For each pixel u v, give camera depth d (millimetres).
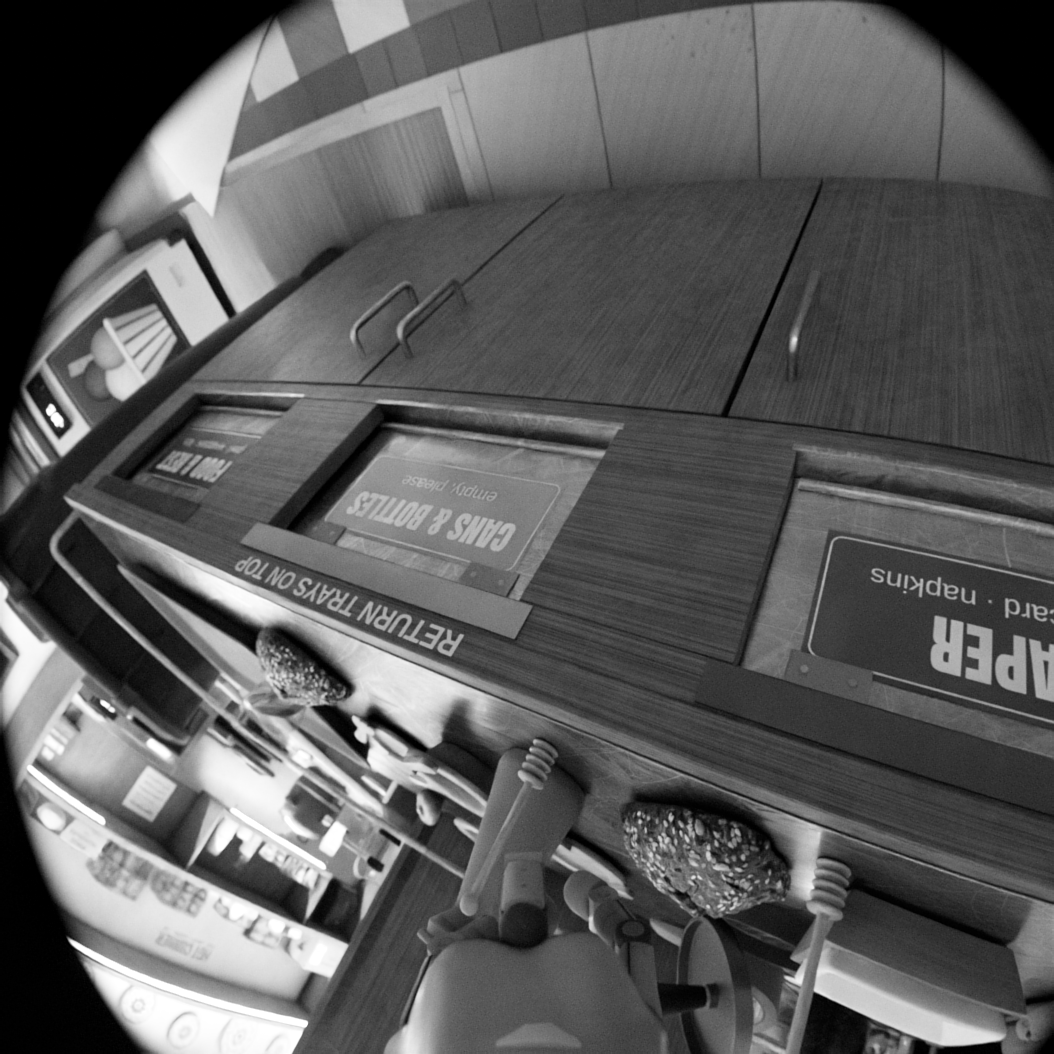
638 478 441
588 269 728
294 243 1523
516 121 1016
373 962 800
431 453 578
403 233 1095
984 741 259
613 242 772
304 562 475
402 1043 135
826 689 321
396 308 813
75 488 744
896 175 800
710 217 757
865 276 564
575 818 411
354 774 3021
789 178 803
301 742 2603
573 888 236
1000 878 223
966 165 734
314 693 534
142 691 1081
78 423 1477
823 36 705
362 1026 745
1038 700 285
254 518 544
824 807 257
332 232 1431
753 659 346
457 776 472
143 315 1589
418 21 931
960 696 299
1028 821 227
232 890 2810
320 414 651
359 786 3020
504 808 389
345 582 447
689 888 323
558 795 393
